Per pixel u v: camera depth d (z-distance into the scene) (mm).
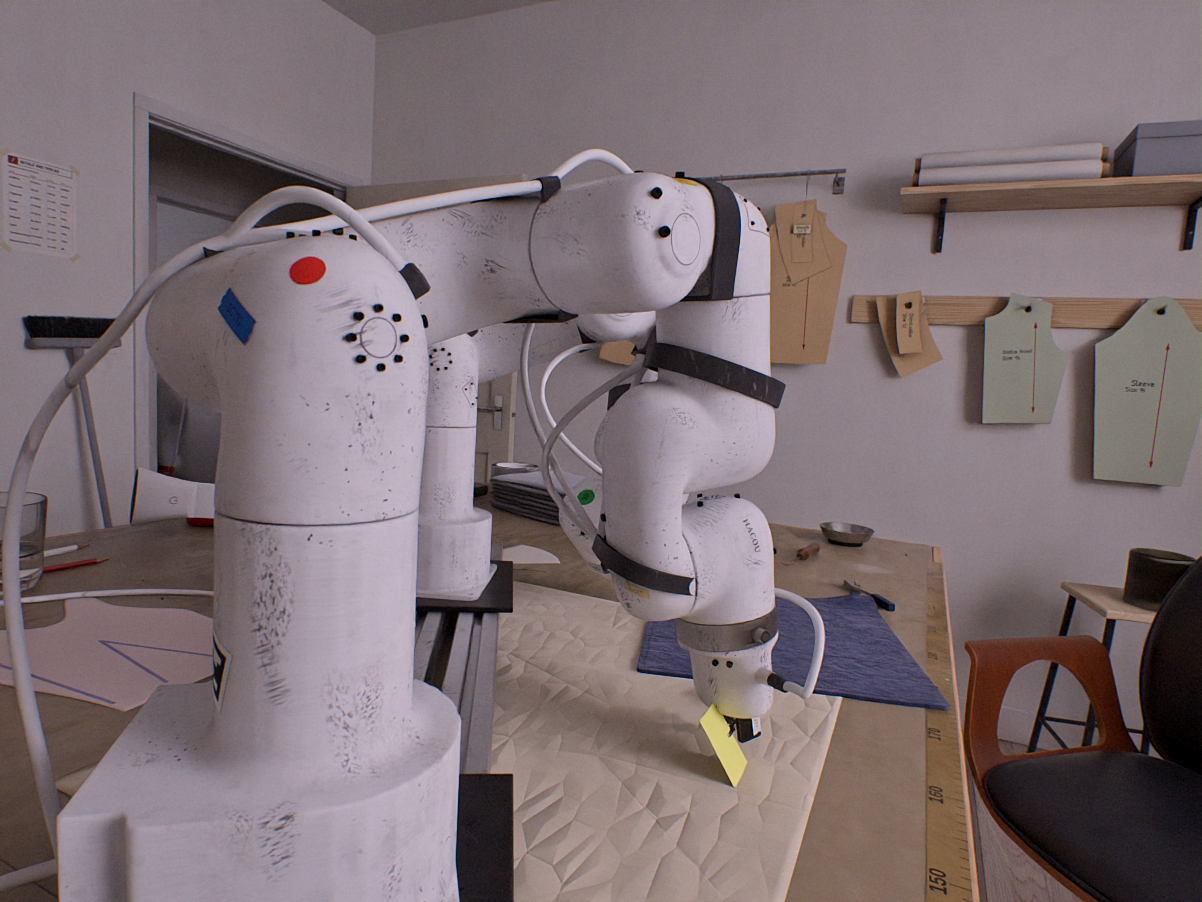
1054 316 2303
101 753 480
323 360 247
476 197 380
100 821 236
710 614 501
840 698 643
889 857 425
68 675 589
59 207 2275
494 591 749
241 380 249
